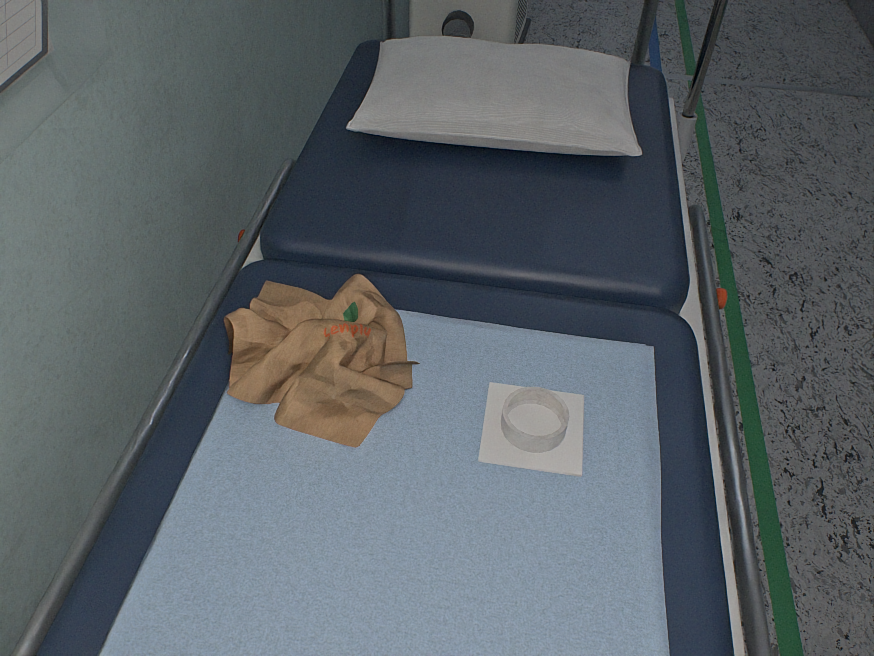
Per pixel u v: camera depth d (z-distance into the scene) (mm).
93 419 877
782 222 2280
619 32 3204
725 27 3264
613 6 3396
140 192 915
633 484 701
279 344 721
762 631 689
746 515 774
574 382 788
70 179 771
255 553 644
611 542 658
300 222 973
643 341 836
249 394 726
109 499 772
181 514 669
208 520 665
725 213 2306
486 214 994
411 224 975
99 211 832
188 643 589
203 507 674
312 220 977
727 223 2271
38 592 812
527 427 741
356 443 721
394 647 590
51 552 827
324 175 1049
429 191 1028
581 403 764
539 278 921
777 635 1387
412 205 1005
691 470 716
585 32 3196
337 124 1146
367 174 1054
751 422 1736
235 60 1147
